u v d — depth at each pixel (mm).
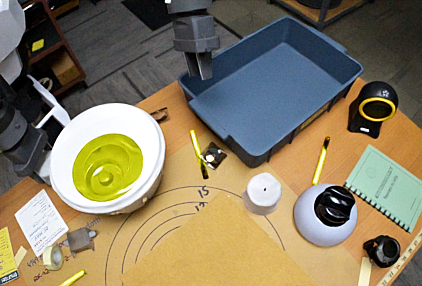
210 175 665
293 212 609
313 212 542
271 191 568
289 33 829
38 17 1728
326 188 530
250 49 791
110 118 580
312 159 670
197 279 547
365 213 594
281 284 531
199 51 515
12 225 620
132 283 547
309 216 543
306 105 745
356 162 658
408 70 1921
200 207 628
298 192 631
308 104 746
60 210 638
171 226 609
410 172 633
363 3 2240
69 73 1783
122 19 2378
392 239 484
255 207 577
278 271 545
